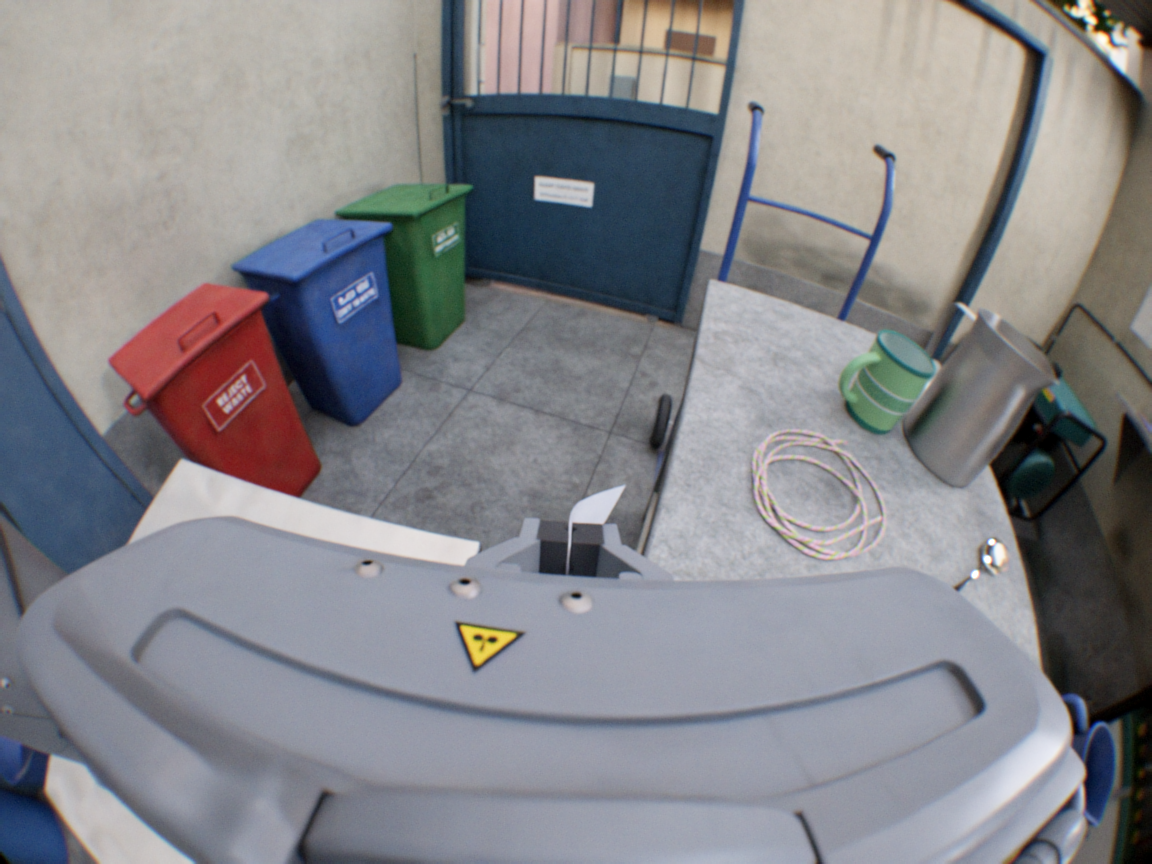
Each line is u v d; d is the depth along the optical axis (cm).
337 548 7.6
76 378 57.5
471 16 124.7
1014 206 92.2
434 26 130.6
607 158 157.6
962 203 107.3
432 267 152.6
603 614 6.7
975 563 28.9
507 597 6.9
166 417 63.2
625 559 10.3
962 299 128.2
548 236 194.2
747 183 75.1
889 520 33.6
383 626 5.6
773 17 93.6
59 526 51.8
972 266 119.8
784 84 112.5
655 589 7.5
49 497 48.5
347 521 30.1
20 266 28.2
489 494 127.1
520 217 191.4
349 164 144.6
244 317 77.1
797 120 120.9
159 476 96.1
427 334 171.9
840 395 47.8
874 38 81.3
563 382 168.6
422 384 162.4
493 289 224.4
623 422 154.3
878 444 41.5
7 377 30.9
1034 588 93.7
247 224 109.0
